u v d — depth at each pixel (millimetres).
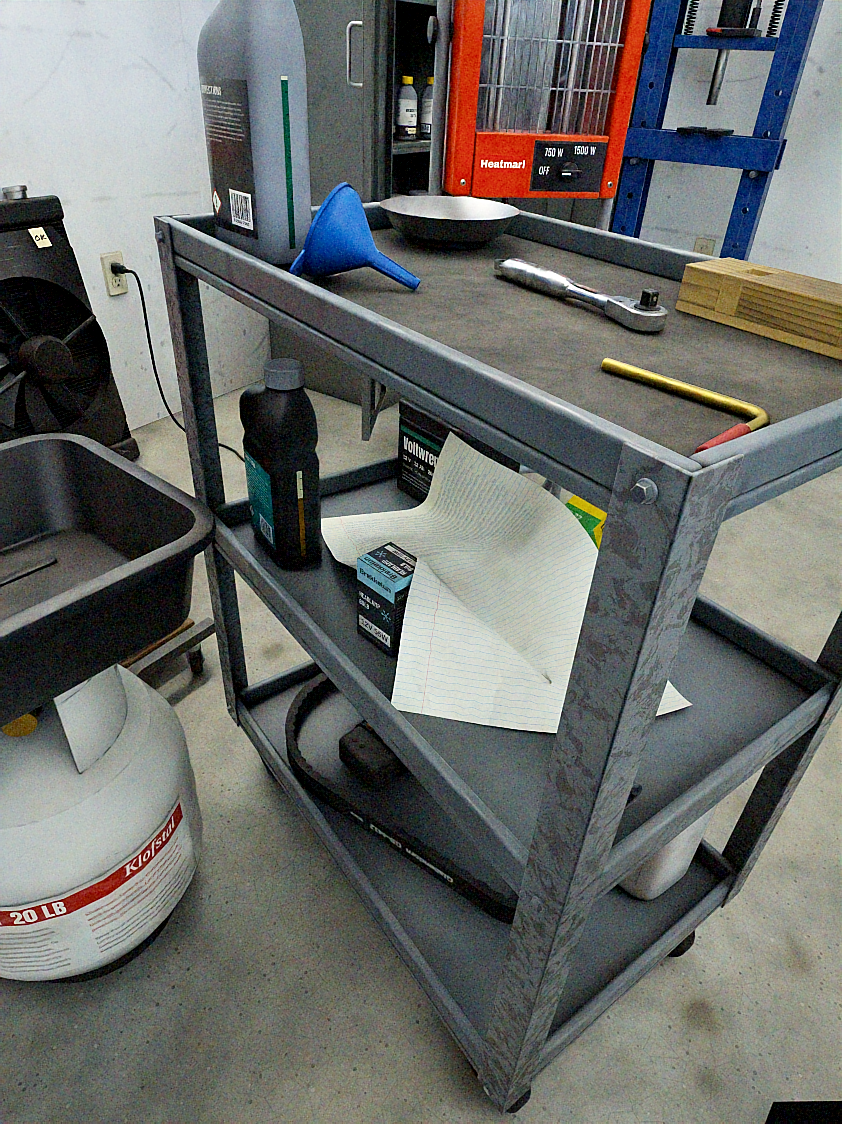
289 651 1410
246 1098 803
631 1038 870
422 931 816
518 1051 607
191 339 776
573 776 422
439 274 662
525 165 1065
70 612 593
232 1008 878
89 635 646
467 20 947
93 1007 872
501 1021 617
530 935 526
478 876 874
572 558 773
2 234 1637
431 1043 856
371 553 702
